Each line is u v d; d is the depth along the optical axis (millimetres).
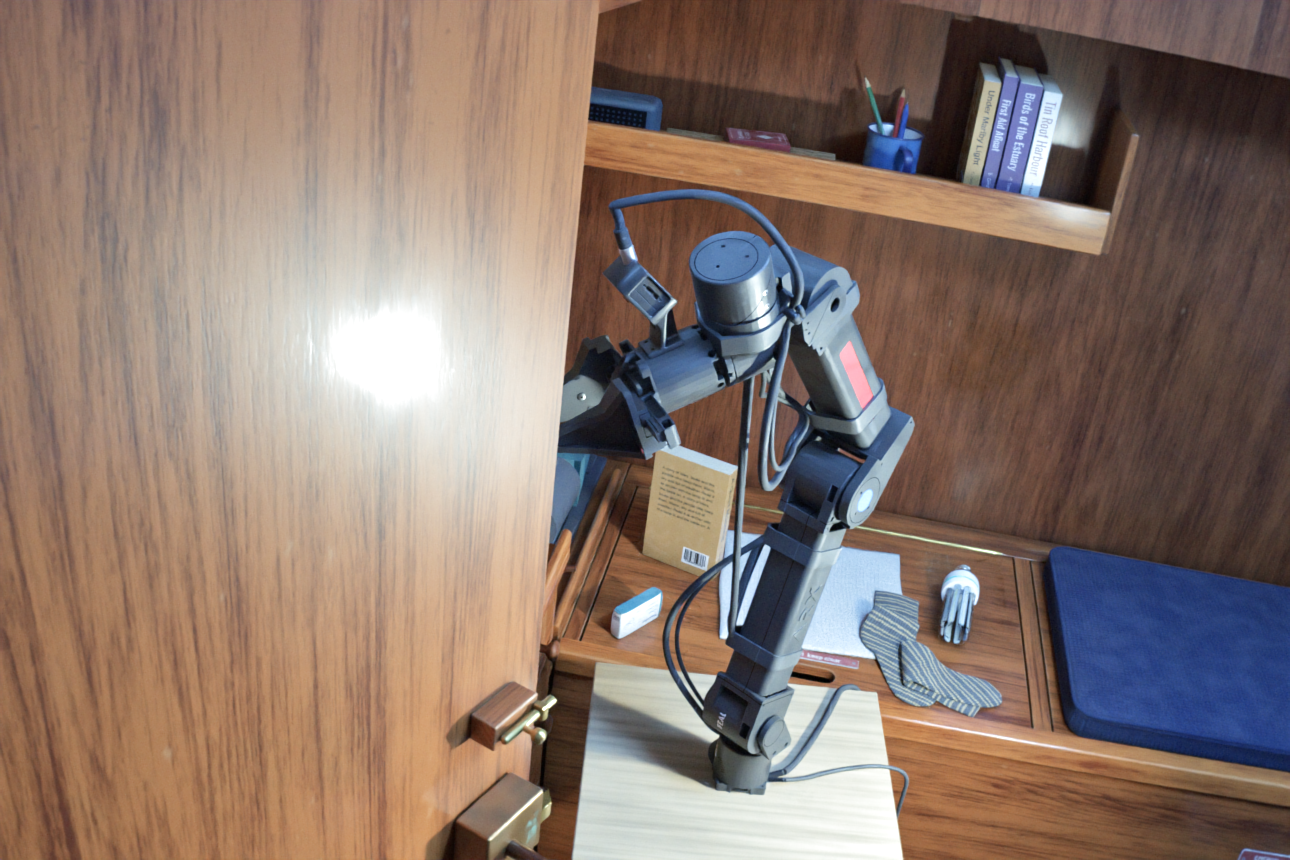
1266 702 1777
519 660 907
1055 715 1793
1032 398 2097
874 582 2037
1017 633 1961
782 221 2036
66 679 536
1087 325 2020
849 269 2053
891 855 1285
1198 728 1722
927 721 1723
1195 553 2172
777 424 2206
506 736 868
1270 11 1476
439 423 719
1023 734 1717
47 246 454
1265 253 1909
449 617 803
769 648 1252
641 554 2043
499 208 696
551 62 688
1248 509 2115
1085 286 1991
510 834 917
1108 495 2152
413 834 861
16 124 424
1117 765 1696
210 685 623
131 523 540
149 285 504
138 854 616
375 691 758
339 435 646
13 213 436
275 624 653
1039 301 2017
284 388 597
